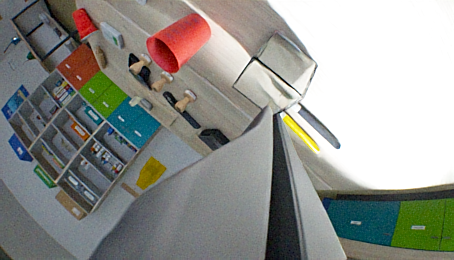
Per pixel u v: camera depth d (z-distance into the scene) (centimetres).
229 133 60.9
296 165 5.4
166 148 306.4
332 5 16.9
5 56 206.0
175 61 31.7
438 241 58.0
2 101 195.1
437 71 13.2
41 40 250.5
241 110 46.5
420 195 96.0
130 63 60.5
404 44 14.5
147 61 50.3
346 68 22.0
